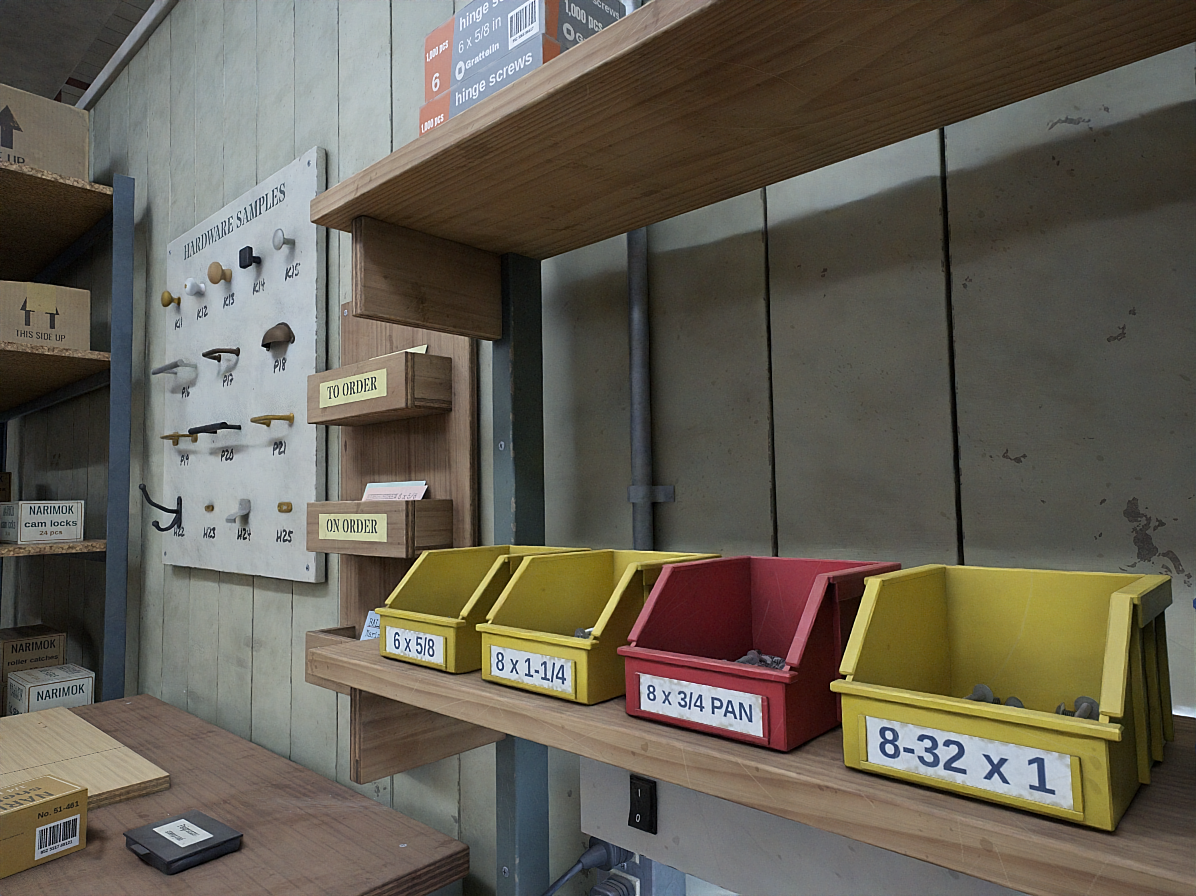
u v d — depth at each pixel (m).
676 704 0.379
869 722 0.313
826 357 0.571
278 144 1.224
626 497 0.699
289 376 1.127
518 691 0.459
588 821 0.450
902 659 0.365
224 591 1.308
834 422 0.564
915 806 0.285
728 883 0.384
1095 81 0.461
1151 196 0.440
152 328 1.605
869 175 0.553
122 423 1.552
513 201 0.589
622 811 0.433
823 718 0.366
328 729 1.054
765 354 0.606
